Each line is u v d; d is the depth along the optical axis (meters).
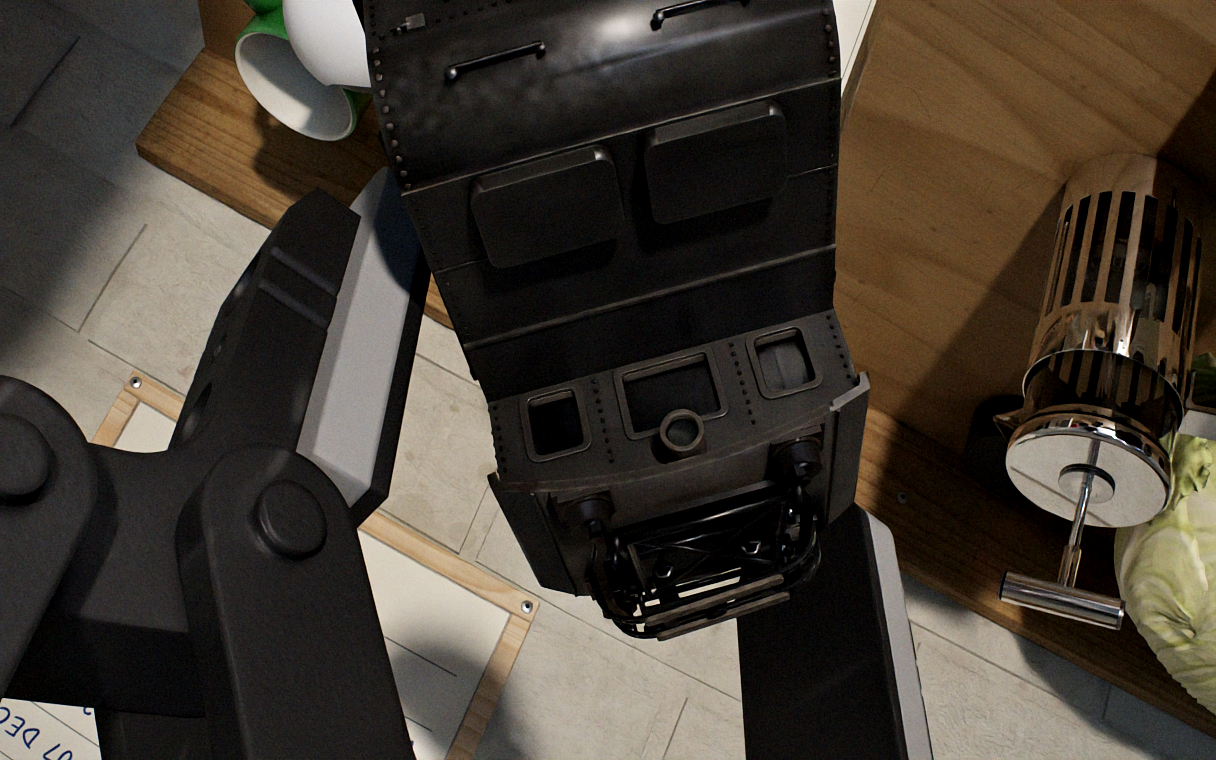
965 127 0.506
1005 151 0.506
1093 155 0.480
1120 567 0.543
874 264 0.624
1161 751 0.726
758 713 0.127
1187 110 0.432
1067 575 0.406
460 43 0.075
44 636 0.061
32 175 0.705
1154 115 0.443
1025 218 0.536
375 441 0.081
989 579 0.720
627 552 0.090
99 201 0.709
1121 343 0.415
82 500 0.059
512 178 0.078
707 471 0.093
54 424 0.061
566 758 0.643
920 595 0.728
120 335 0.679
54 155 0.718
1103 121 0.461
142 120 0.737
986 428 0.663
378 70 0.075
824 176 0.086
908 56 0.487
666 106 0.077
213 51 0.746
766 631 0.133
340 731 0.064
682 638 0.685
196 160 0.712
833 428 0.096
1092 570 0.739
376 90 0.075
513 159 0.078
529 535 0.102
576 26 0.075
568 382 0.101
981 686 0.713
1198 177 0.458
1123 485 0.416
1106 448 0.401
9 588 0.053
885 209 0.581
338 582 0.070
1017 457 0.436
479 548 0.684
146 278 0.696
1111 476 0.415
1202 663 0.510
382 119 0.075
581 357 0.099
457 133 0.076
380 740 0.065
